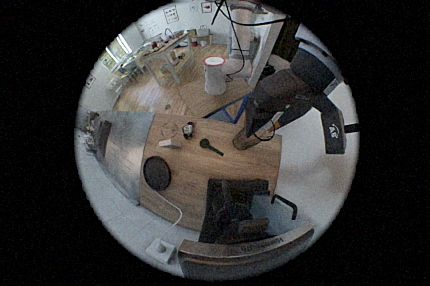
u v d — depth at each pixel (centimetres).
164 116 41.2
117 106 160.9
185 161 36.2
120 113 44.6
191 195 32.9
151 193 32.5
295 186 21.0
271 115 9.6
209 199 28.6
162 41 86.3
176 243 16.5
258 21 47.6
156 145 37.9
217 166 35.6
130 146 37.9
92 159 26.1
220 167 35.5
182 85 155.5
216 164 35.8
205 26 135.4
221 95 51.1
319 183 11.3
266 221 6.8
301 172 20.4
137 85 171.6
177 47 207.1
